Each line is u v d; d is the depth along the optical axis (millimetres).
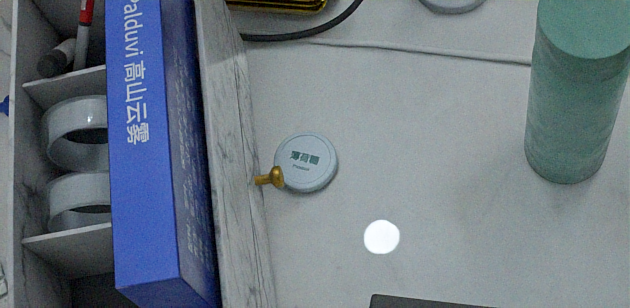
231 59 728
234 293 566
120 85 541
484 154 742
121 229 502
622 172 716
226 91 678
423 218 728
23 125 642
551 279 690
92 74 651
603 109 600
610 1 551
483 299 693
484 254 707
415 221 728
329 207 745
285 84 799
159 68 542
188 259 509
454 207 727
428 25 801
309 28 820
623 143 726
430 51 784
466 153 745
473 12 799
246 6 810
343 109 780
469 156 743
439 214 727
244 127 721
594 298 678
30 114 659
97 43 762
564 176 701
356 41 798
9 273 578
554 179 711
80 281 674
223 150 623
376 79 787
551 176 709
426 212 730
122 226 502
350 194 747
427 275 708
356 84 788
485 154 742
